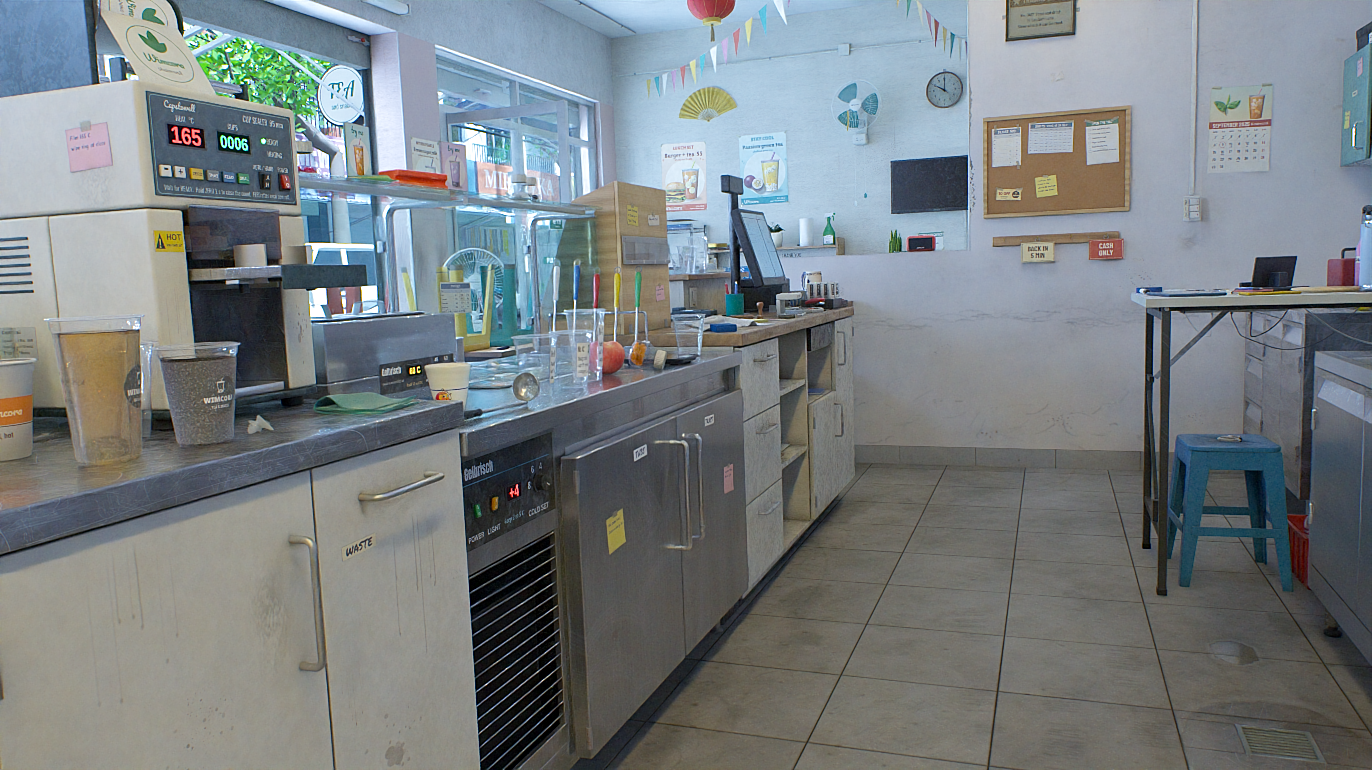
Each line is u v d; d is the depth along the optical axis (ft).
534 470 6.085
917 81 26.497
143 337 4.301
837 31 27.058
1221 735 7.400
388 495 4.367
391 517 4.582
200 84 4.603
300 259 4.729
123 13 4.421
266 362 5.042
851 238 27.588
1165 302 10.102
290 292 5.003
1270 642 9.121
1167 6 15.689
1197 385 16.178
